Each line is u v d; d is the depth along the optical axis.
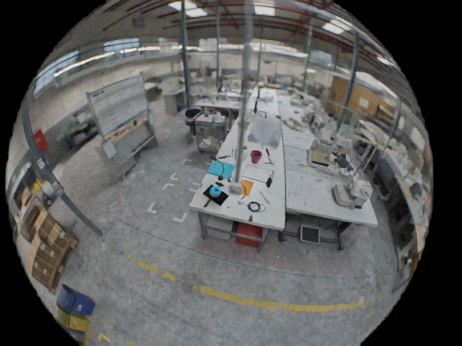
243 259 1.694
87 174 2.807
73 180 2.666
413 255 0.894
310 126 2.588
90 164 3.082
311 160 1.710
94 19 1.628
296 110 3.364
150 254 1.703
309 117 2.718
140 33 4.520
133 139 2.699
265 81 6.078
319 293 1.296
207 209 1.296
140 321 1.096
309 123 2.773
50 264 1.076
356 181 1.143
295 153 1.912
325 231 1.895
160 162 3.038
